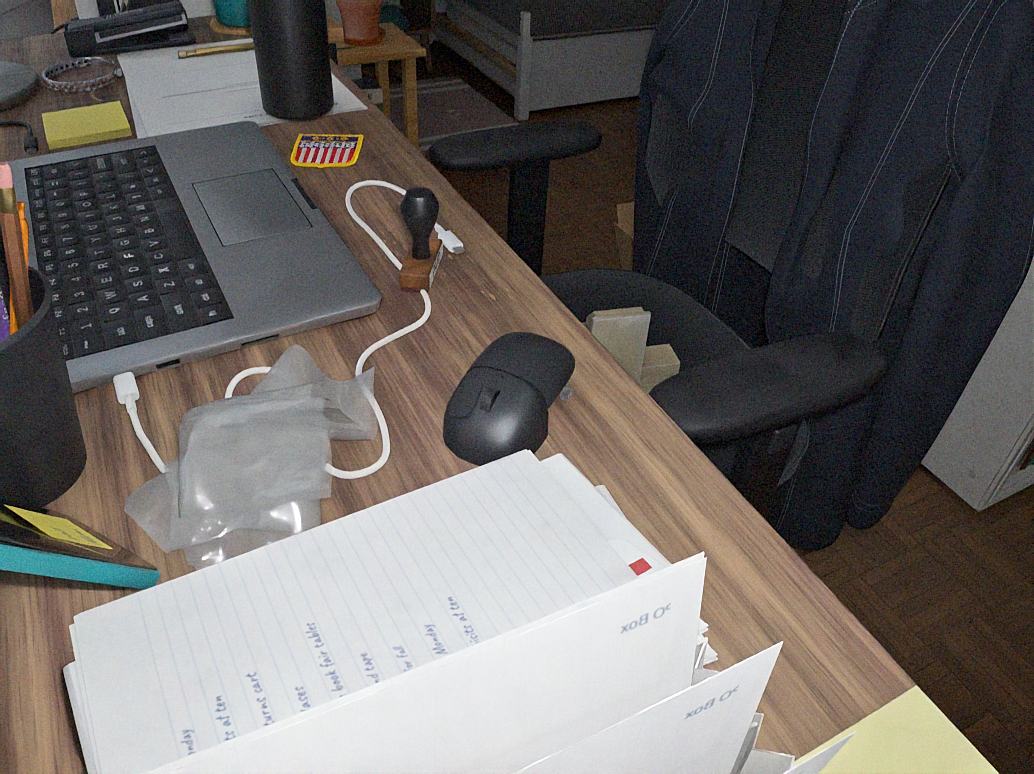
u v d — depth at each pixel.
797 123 0.900
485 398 0.441
